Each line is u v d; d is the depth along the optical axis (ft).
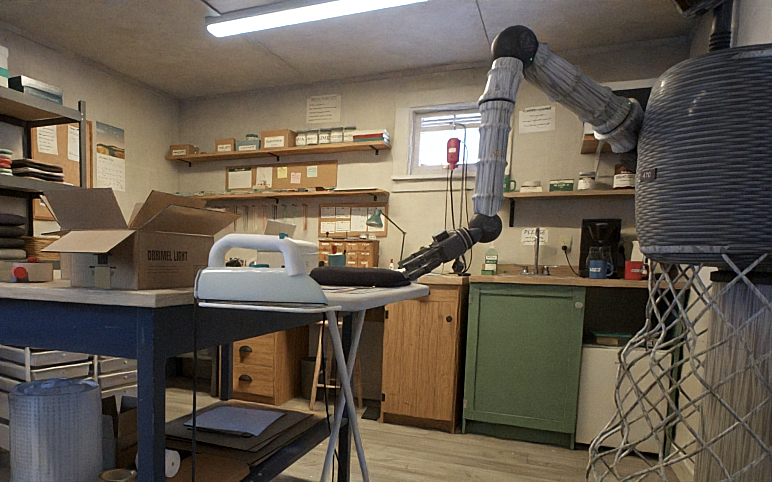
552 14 9.550
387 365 11.284
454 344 10.685
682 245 4.626
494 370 10.518
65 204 5.532
